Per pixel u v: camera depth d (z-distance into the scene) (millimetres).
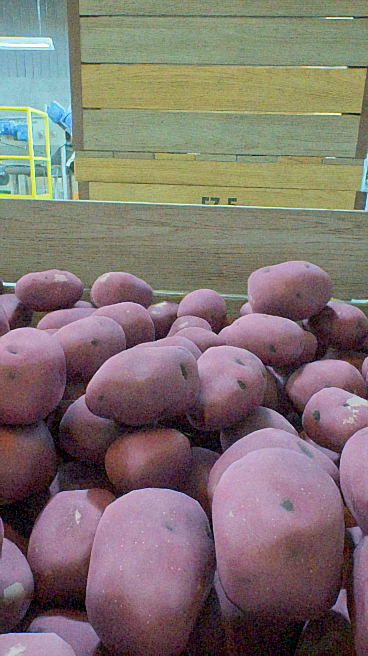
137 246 759
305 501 214
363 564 208
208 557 236
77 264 777
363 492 260
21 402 327
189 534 236
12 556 257
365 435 287
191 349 436
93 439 364
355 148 1646
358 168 1665
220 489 239
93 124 1703
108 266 774
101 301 578
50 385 344
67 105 12815
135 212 743
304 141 1654
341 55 1562
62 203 747
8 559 253
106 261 771
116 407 322
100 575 226
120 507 253
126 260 768
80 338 423
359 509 261
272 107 1630
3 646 154
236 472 239
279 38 1563
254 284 583
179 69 1621
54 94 12753
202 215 736
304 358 546
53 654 150
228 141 1678
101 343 435
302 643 238
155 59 1618
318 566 203
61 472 379
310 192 1701
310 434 383
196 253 756
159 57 1615
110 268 774
